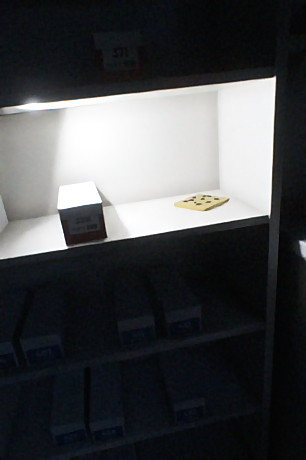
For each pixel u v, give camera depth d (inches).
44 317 30.45
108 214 31.86
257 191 27.96
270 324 30.74
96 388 35.79
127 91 21.50
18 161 31.68
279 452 38.39
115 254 37.01
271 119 24.04
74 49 29.22
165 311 29.20
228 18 27.94
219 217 27.30
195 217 28.01
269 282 28.96
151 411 35.67
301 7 30.51
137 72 21.92
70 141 31.89
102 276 37.70
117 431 32.69
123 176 34.03
